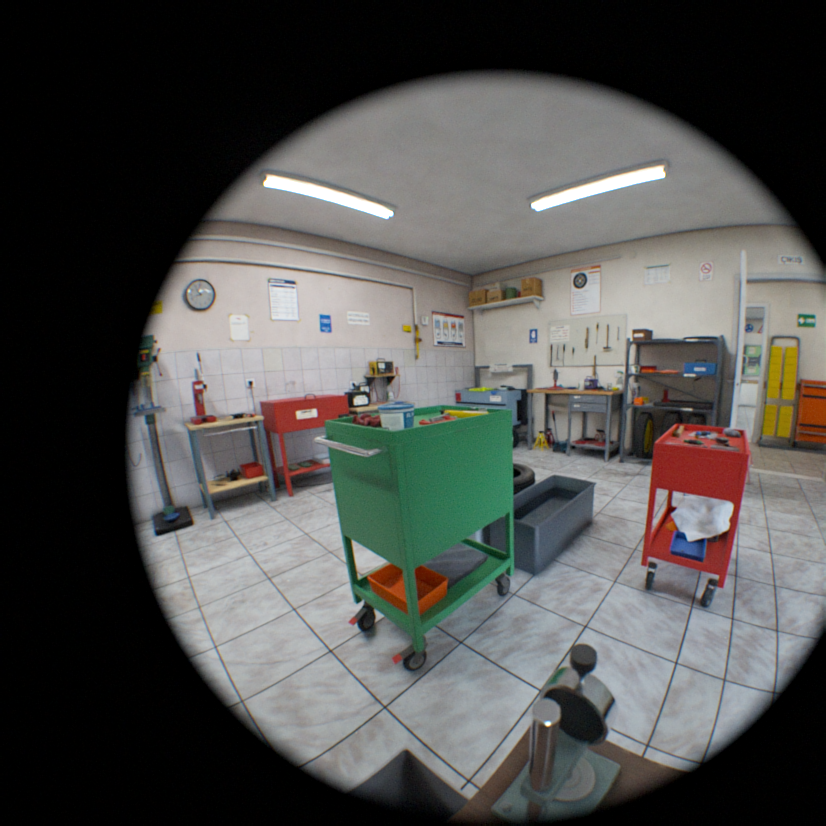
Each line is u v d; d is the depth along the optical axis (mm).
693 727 907
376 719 996
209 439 2780
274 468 3222
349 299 3728
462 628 1433
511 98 1538
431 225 3321
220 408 2828
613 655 1252
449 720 1005
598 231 3527
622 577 1762
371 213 2937
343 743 896
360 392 3644
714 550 1610
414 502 1046
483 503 1341
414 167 2237
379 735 939
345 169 2154
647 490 3024
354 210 2838
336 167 2108
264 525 2424
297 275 3213
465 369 5471
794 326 4155
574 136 1899
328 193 2353
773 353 4384
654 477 1519
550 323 4615
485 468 1323
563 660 1247
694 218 3012
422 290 4559
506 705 1060
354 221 3071
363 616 1379
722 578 1399
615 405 4087
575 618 1475
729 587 1599
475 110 1645
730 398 3445
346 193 2457
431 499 1104
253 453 3043
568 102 1554
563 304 4455
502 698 1088
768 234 2851
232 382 2884
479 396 4987
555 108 1621
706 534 1689
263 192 2232
